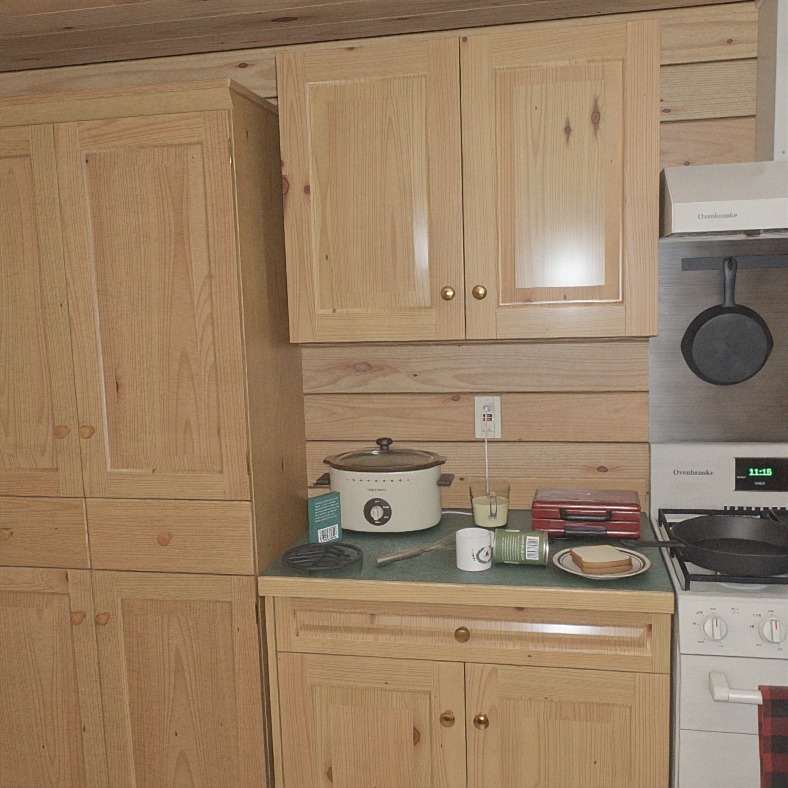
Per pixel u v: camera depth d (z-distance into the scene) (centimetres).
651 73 180.5
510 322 193.8
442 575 180.4
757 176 175.2
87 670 214.8
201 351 196.7
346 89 194.5
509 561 184.4
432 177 192.7
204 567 204.0
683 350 215.5
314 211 199.8
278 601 187.0
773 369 213.8
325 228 199.8
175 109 190.8
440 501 215.8
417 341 231.4
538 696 178.0
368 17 206.9
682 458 214.0
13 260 202.9
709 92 208.1
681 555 192.1
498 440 230.7
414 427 235.0
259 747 207.9
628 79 181.5
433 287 196.3
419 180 193.9
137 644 210.9
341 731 188.5
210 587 204.5
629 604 167.3
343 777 190.0
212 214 191.2
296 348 233.5
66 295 201.3
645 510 223.5
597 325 190.0
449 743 183.5
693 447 213.4
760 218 167.8
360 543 204.8
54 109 195.5
